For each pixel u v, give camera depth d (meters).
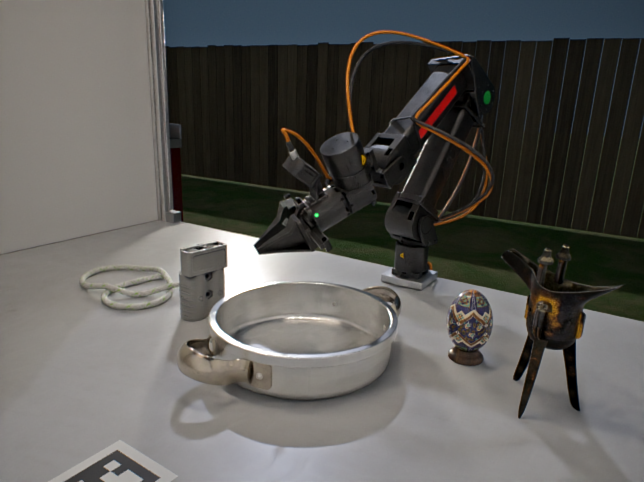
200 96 7.208
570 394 0.571
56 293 0.846
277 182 6.888
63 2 1.044
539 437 0.525
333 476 0.461
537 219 5.344
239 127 6.993
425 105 0.829
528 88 5.101
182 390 0.584
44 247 1.085
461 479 0.463
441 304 0.861
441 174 0.916
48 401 0.555
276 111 6.637
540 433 0.532
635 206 4.875
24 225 1.059
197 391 0.584
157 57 1.224
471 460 0.488
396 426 0.534
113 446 0.488
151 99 1.261
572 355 0.556
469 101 0.924
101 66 1.139
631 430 0.543
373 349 0.577
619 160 4.854
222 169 7.315
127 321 0.753
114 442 0.494
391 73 5.762
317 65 6.195
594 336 0.762
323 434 0.517
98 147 1.169
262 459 0.479
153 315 0.777
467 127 0.939
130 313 0.781
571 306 0.525
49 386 0.582
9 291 0.847
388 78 5.792
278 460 0.478
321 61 6.157
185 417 0.536
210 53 6.950
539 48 4.972
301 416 0.545
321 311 0.776
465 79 0.900
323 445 0.501
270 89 6.606
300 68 6.320
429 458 0.488
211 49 6.926
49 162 1.079
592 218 5.083
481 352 0.700
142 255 1.057
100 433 0.506
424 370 0.648
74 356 0.650
